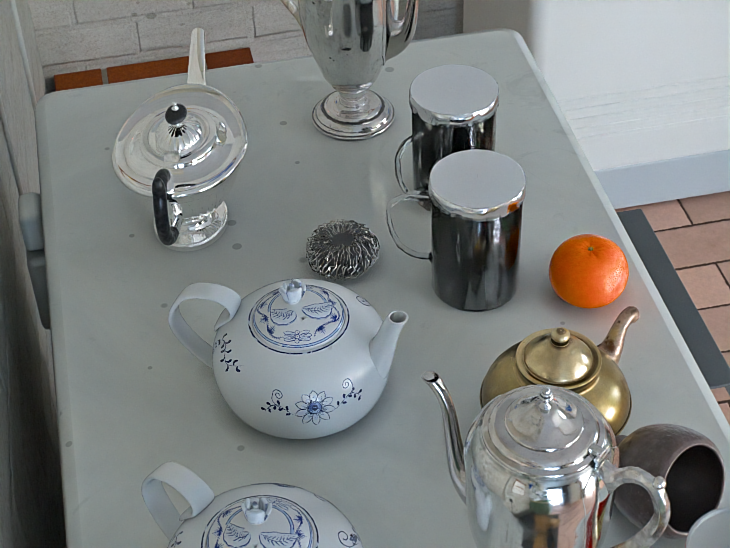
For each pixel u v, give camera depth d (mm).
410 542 1214
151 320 1420
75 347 1395
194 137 1438
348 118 1624
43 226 1544
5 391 1466
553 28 2526
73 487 1269
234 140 1461
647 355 1365
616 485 999
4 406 1438
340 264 1429
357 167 1587
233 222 1525
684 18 2570
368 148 1612
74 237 1515
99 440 1307
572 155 1592
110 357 1384
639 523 1177
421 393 1338
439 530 1222
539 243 1486
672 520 1213
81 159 1613
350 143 1619
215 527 1111
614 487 1002
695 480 1223
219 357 1286
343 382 1255
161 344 1395
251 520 1094
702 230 2811
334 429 1279
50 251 1503
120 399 1343
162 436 1308
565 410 1006
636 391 1332
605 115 2672
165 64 3008
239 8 2984
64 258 1491
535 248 1481
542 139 1614
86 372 1370
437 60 1734
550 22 2516
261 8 2995
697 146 2770
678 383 1337
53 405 1978
